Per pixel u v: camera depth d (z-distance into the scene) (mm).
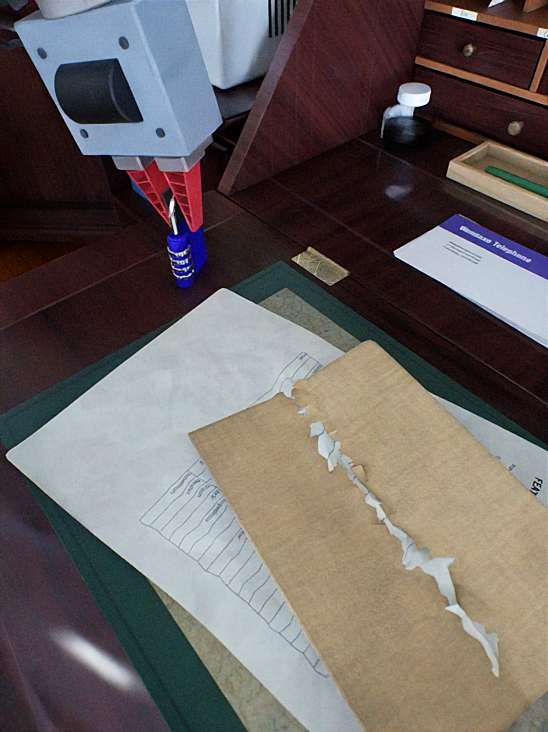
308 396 339
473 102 567
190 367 370
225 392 354
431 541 273
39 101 1326
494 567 260
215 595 265
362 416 323
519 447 319
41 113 1349
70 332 401
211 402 349
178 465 317
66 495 304
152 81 292
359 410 326
